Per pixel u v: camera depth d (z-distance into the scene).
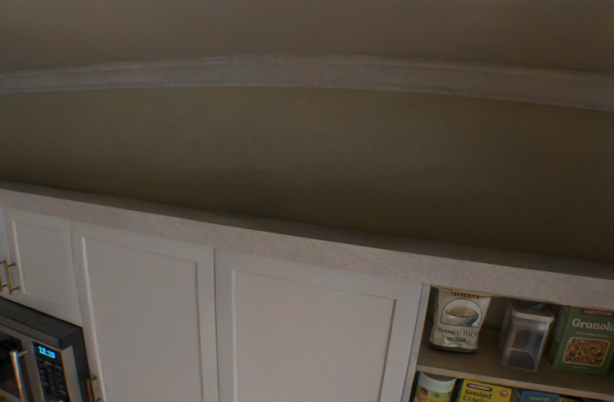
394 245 0.720
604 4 0.440
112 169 1.310
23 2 0.576
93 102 1.279
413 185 1.019
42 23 0.701
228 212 1.193
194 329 0.937
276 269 0.820
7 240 1.104
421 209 1.026
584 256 0.921
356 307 0.793
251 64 1.025
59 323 1.076
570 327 0.780
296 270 0.807
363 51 0.878
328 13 0.626
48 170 1.419
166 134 1.211
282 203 1.139
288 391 0.892
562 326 0.793
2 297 1.185
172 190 1.247
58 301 1.091
